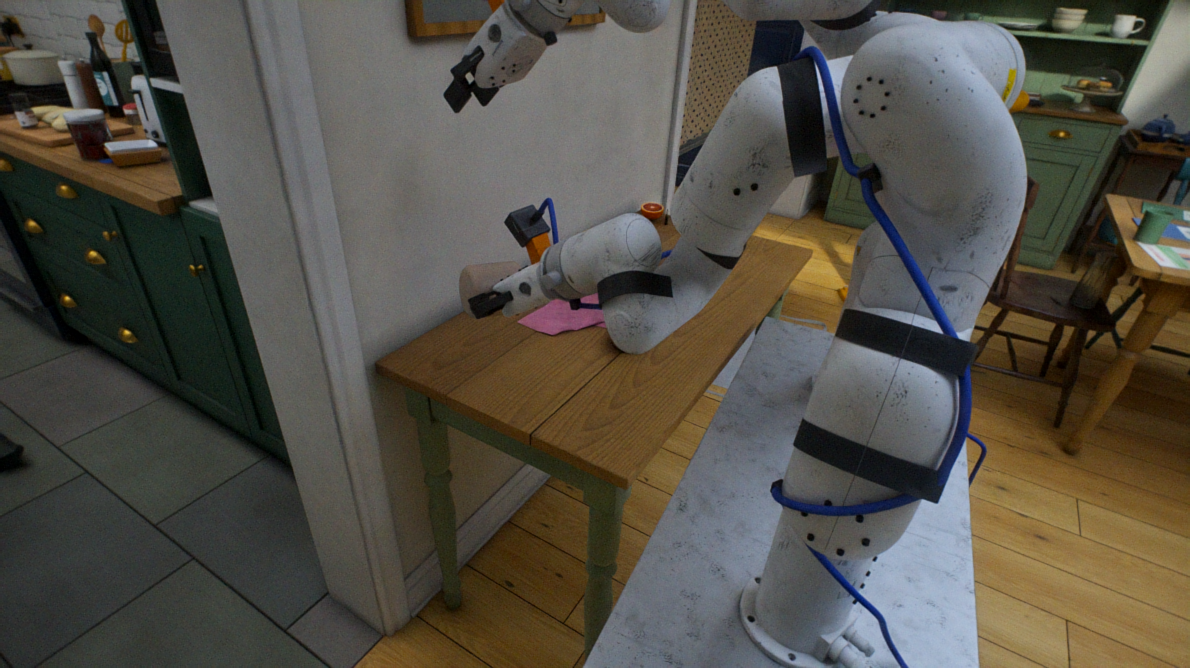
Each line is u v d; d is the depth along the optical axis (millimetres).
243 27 797
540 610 1595
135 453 2019
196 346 1869
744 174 511
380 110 1019
